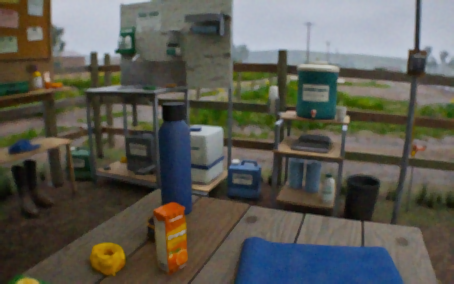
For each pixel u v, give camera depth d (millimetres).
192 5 2697
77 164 2940
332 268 552
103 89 2745
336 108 2198
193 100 3170
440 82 2326
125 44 2943
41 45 2399
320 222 739
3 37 2049
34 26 2299
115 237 657
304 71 2222
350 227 710
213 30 2564
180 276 540
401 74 2433
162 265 549
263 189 2876
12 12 2080
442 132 5424
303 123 5822
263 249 608
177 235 539
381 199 2628
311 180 2428
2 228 1981
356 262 566
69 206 2414
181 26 2780
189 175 758
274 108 2461
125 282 514
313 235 681
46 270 522
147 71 2965
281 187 2923
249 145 3066
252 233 692
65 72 3142
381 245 628
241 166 2642
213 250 628
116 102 3526
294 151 2178
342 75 2614
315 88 2191
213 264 578
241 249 630
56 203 2453
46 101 2597
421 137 4841
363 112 2619
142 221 733
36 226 2062
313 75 2173
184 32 2784
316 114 2228
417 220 2225
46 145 2391
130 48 2942
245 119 5688
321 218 759
